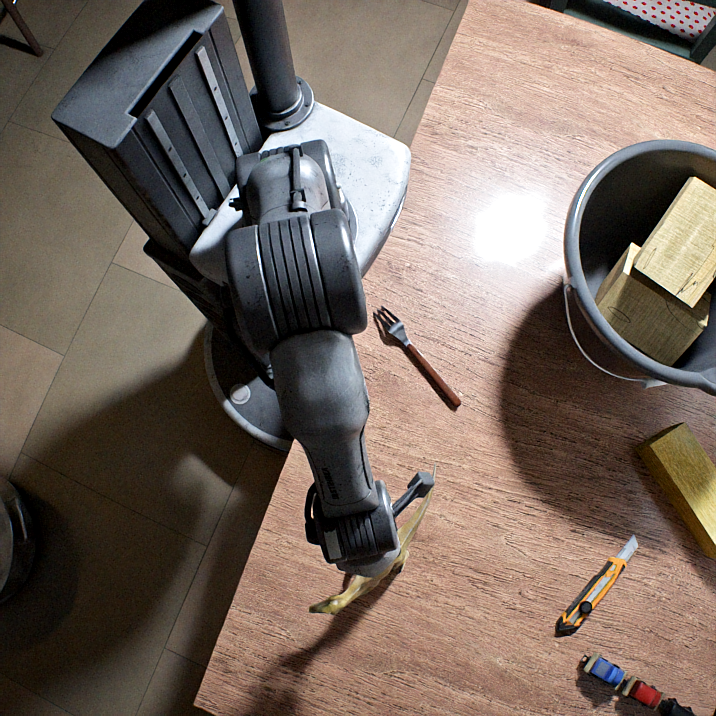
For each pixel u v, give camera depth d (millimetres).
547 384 1041
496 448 1020
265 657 953
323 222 433
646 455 988
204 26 604
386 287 1076
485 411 1032
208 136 731
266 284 423
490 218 1101
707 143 1135
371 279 1079
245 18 666
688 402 1032
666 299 927
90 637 1649
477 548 987
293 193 522
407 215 1103
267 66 750
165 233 803
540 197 1109
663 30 1526
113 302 1850
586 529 991
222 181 821
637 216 1029
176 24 605
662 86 1161
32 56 2044
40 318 1842
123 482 1741
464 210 1104
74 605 1668
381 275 1080
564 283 996
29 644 1642
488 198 1109
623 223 1049
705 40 1423
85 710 1604
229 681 944
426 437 1024
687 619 957
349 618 966
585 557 982
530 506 1000
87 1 2091
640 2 1542
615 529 990
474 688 941
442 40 2033
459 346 1055
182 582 1684
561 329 1060
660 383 943
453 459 1017
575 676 942
